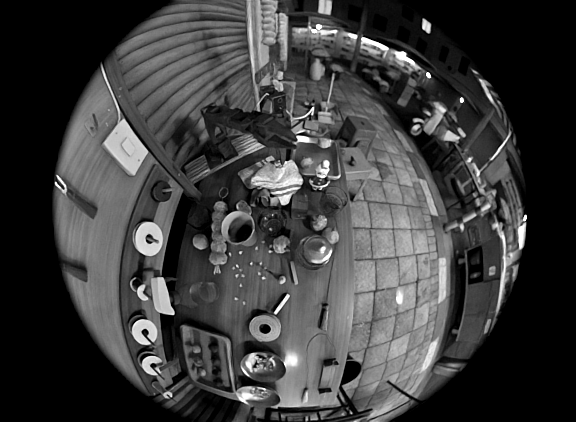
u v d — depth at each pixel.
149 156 0.241
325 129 1.372
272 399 0.175
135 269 0.187
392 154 1.748
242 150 0.578
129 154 0.158
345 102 2.382
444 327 0.630
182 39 0.190
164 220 0.326
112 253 0.132
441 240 1.181
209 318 0.331
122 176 0.166
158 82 0.242
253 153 0.611
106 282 0.092
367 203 1.379
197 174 0.524
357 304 0.971
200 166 0.542
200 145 0.665
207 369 0.226
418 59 1.828
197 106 0.555
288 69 3.563
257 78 0.490
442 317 0.723
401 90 2.491
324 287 0.393
